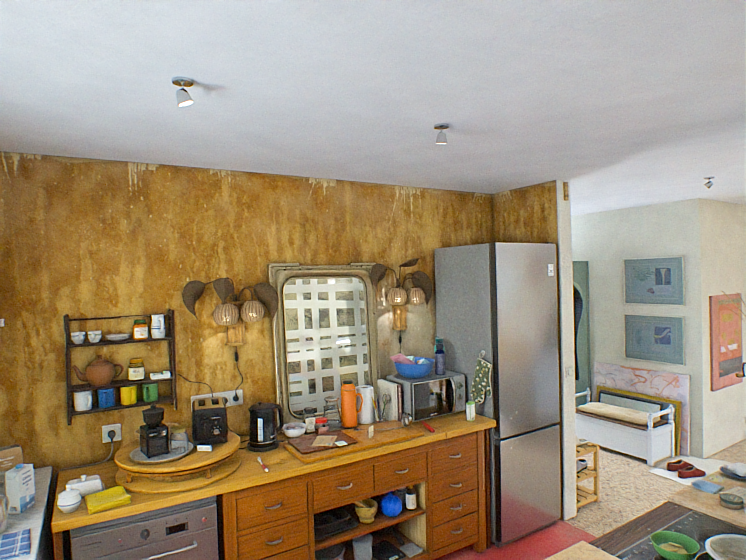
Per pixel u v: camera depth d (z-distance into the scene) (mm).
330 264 3238
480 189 3796
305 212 3149
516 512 3164
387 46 1387
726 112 2016
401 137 2315
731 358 4737
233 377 2894
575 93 1783
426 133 2259
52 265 2424
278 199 3055
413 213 3596
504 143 2463
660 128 2241
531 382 3248
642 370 4961
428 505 2870
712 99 1858
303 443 2660
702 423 4488
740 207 4948
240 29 1266
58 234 2439
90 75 1511
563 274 3464
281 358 2962
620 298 5188
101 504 1978
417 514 2868
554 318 3377
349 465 2601
